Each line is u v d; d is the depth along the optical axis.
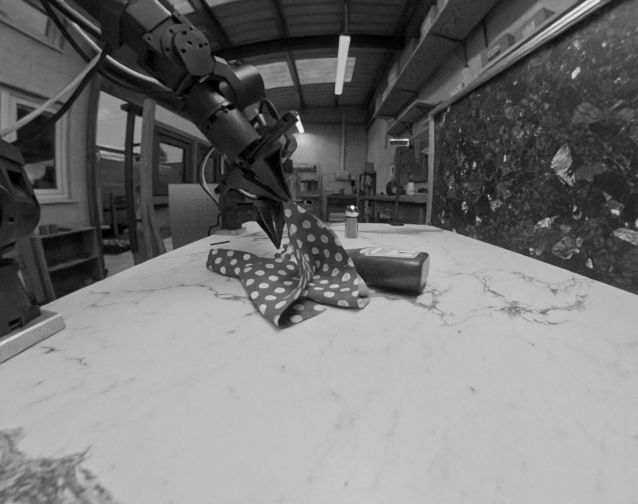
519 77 0.399
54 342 0.095
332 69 3.782
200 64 0.175
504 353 0.138
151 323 0.159
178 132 1.534
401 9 2.085
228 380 0.117
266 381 0.122
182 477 0.052
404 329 0.189
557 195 0.348
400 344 0.167
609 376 0.083
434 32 1.254
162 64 0.158
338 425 0.093
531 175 0.421
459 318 0.201
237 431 0.082
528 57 0.352
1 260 0.080
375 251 0.304
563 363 0.109
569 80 0.268
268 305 0.201
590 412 0.066
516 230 0.481
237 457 0.068
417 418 0.095
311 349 0.160
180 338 0.149
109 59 0.147
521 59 0.375
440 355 0.148
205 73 0.183
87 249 1.450
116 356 0.107
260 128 0.286
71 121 1.186
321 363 0.144
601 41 0.185
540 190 0.396
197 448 0.067
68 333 0.110
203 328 0.169
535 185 0.411
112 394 0.078
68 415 0.055
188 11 1.654
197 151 1.895
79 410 0.061
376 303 0.243
